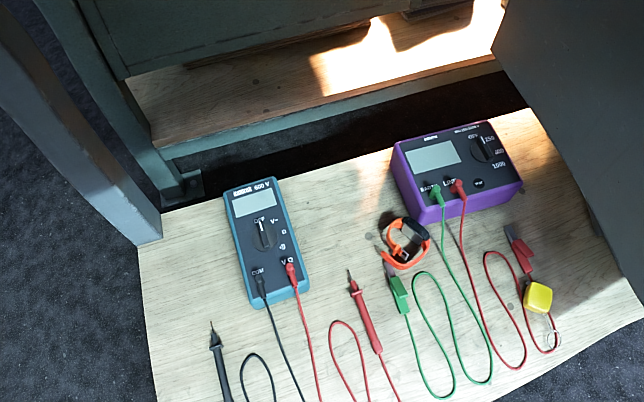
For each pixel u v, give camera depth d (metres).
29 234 0.822
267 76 0.759
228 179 0.883
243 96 0.736
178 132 0.698
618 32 0.318
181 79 0.757
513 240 0.588
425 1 0.797
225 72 0.764
